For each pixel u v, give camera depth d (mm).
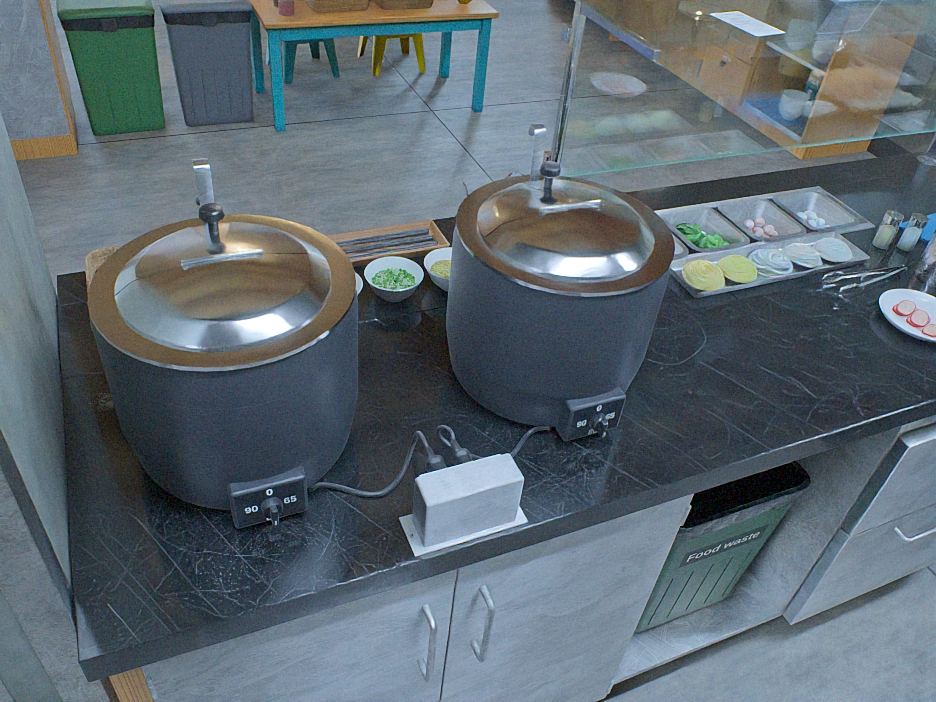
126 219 3212
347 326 993
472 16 3934
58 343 1325
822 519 1722
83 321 1346
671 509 1258
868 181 2054
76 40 3422
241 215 1121
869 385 1405
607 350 1131
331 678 1165
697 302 1555
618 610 1432
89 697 1040
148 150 3675
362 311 1436
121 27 3455
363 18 3725
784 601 1892
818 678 1928
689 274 1593
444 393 1290
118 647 910
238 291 936
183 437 948
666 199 1871
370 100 4328
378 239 1600
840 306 1591
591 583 1313
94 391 1221
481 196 1225
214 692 1061
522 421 1234
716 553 1672
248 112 3954
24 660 942
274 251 1006
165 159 3623
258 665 1062
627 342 1144
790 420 1315
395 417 1238
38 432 983
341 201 3471
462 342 1206
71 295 1396
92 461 1116
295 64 4632
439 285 1481
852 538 1674
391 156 3840
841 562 1747
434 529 1034
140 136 3775
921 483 1632
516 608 1261
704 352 1435
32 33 3206
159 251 991
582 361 1131
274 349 908
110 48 3500
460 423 1241
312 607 1009
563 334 1095
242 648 1020
